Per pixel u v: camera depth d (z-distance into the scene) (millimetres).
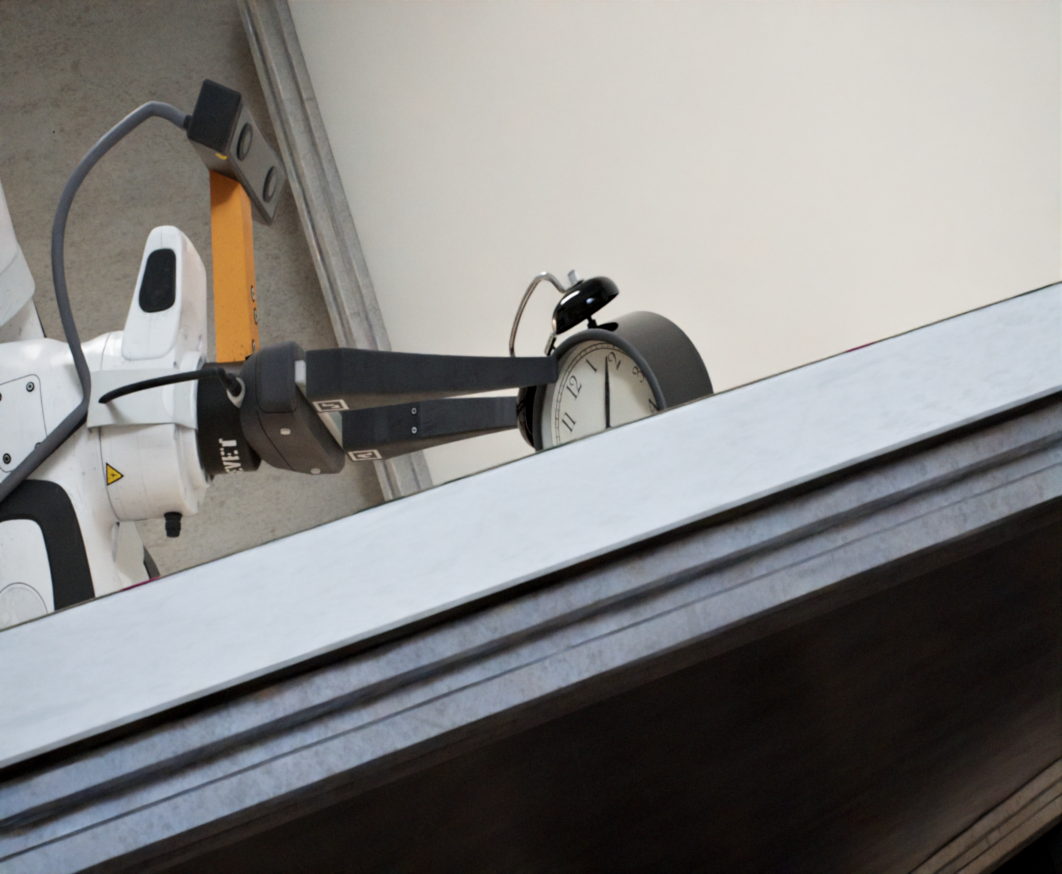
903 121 2298
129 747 917
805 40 2387
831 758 1658
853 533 1084
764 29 2431
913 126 2289
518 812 1347
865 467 1087
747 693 1363
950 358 1110
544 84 2734
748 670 1316
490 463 2937
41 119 3161
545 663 997
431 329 2994
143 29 3258
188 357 1685
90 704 904
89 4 3235
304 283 3256
